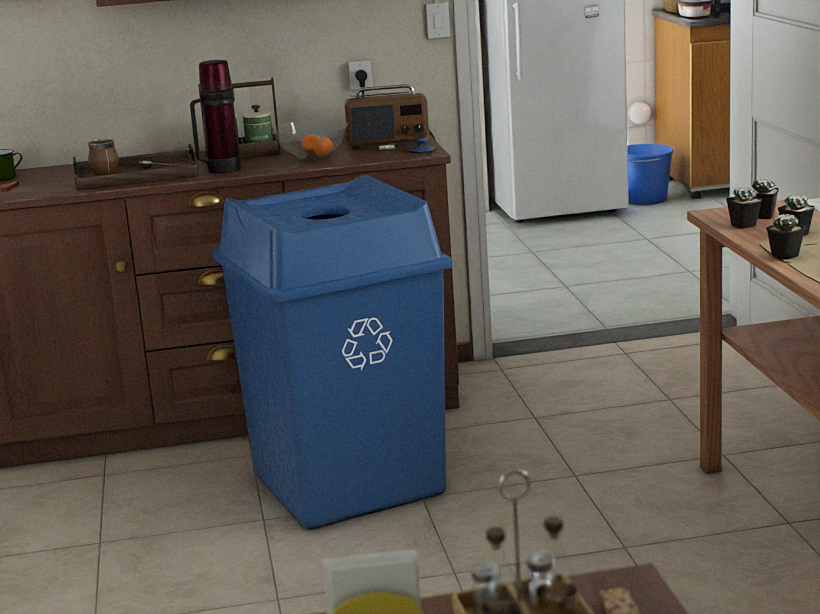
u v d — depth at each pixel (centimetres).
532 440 433.9
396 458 391.3
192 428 447.7
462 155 478.3
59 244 419.6
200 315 434.1
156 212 421.7
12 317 423.6
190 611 350.0
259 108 462.5
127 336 431.6
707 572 351.3
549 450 426.1
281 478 395.9
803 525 371.1
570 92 648.9
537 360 498.6
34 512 409.1
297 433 375.6
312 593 354.4
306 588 357.0
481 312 496.6
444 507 394.8
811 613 330.4
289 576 363.4
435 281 380.0
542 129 651.8
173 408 441.2
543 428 442.0
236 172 427.8
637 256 609.2
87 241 420.8
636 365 488.1
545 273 594.8
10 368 428.7
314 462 380.2
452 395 460.2
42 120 451.5
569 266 601.9
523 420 449.0
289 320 364.5
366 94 448.6
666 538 369.3
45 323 426.0
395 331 379.4
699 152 682.8
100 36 446.8
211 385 441.2
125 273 425.6
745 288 502.6
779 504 383.2
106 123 455.3
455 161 479.8
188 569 370.5
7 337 425.5
